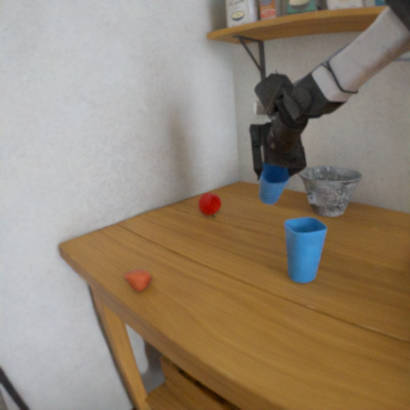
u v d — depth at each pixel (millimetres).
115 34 728
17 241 652
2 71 541
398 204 785
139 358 1005
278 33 823
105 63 732
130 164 858
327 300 447
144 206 920
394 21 299
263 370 329
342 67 401
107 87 754
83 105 718
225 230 745
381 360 306
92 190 786
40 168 669
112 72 754
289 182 1051
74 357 809
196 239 707
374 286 461
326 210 763
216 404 714
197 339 393
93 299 839
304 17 650
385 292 439
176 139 959
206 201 799
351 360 319
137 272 506
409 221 695
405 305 396
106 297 540
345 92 417
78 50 667
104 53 722
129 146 844
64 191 728
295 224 520
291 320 414
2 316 634
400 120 715
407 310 383
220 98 1063
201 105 1006
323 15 613
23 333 681
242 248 648
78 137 728
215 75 1024
